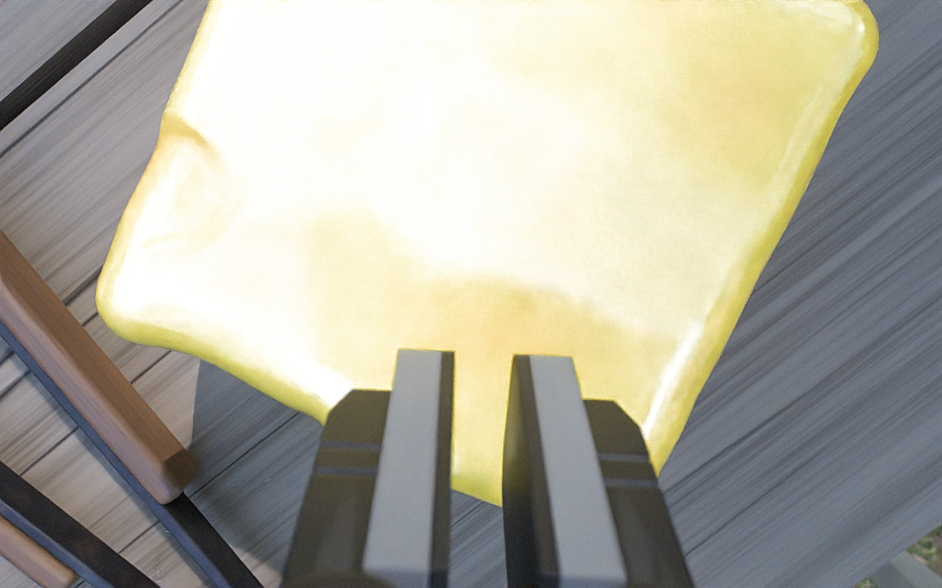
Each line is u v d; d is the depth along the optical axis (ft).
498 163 0.390
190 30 0.687
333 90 0.382
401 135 0.386
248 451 0.749
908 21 0.705
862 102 0.715
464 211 0.393
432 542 0.202
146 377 0.734
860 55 0.390
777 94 0.389
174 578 0.766
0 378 0.730
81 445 0.742
